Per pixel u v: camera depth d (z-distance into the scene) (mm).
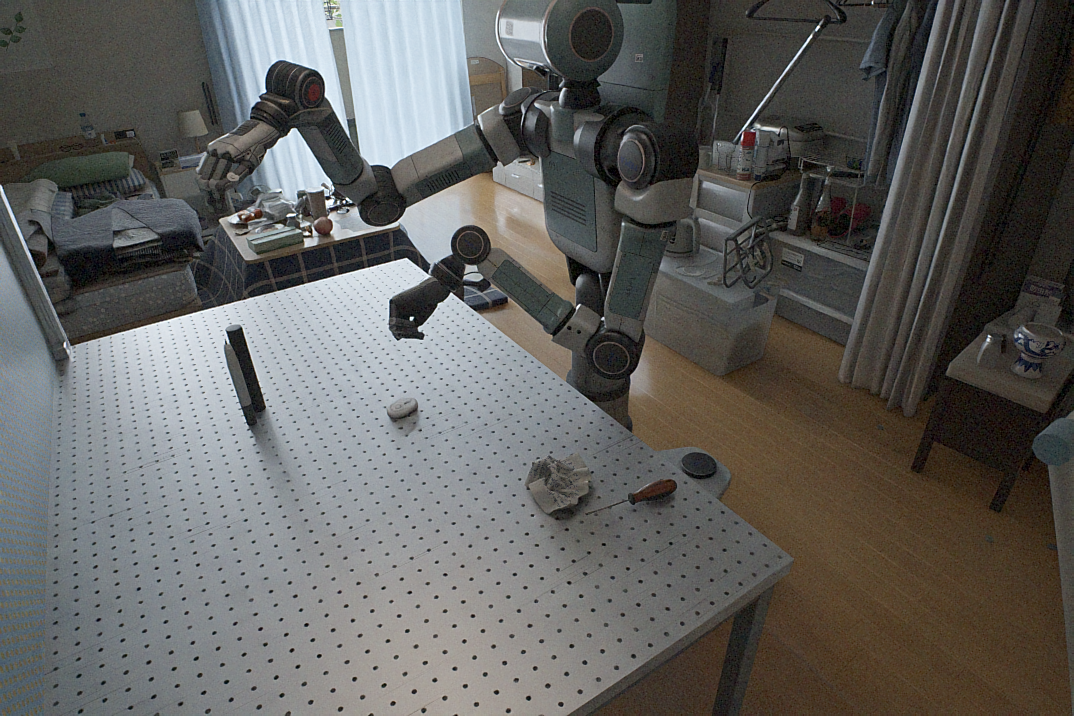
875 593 1646
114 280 2533
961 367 1816
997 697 1381
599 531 873
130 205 2925
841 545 1793
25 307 1212
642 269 1027
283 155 4377
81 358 1329
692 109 3571
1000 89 1731
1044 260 2394
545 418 1100
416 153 1264
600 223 1098
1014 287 2431
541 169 1206
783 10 3001
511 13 1006
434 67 4696
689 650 1529
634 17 1006
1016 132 1872
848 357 2424
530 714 654
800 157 2772
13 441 882
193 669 704
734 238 2298
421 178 1248
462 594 789
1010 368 1801
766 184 2808
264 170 4394
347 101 5959
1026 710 1349
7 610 663
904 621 1568
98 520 911
